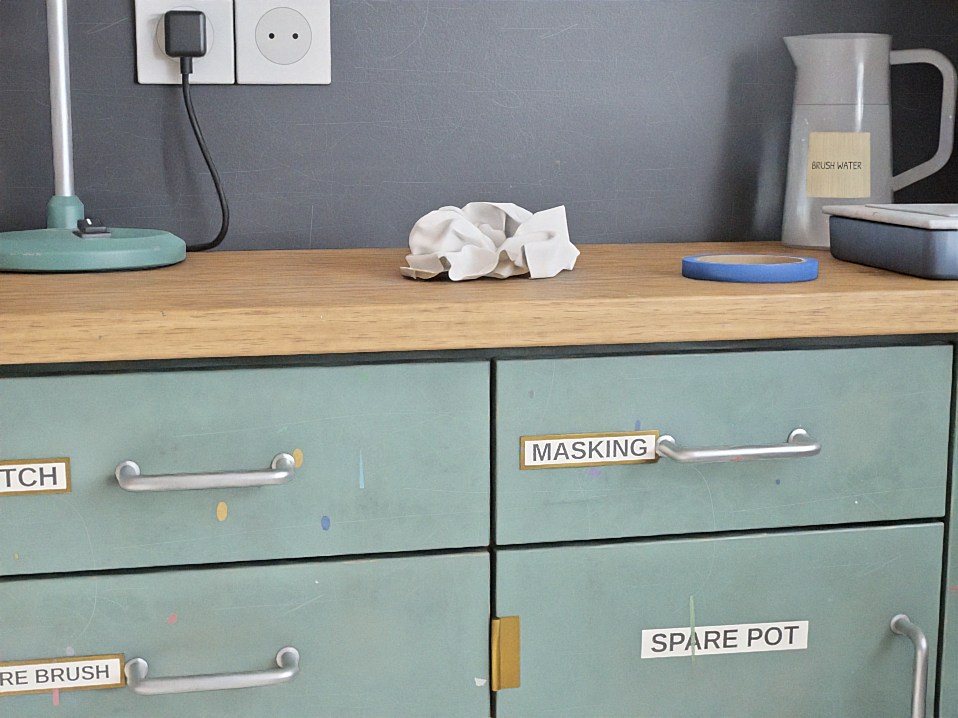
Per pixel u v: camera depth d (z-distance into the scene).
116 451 0.891
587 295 0.935
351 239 1.334
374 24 1.309
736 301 0.940
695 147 1.391
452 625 0.955
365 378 0.917
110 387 0.884
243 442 0.907
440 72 1.328
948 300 0.972
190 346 0.870
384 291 0.961
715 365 0.966
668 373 0.960
